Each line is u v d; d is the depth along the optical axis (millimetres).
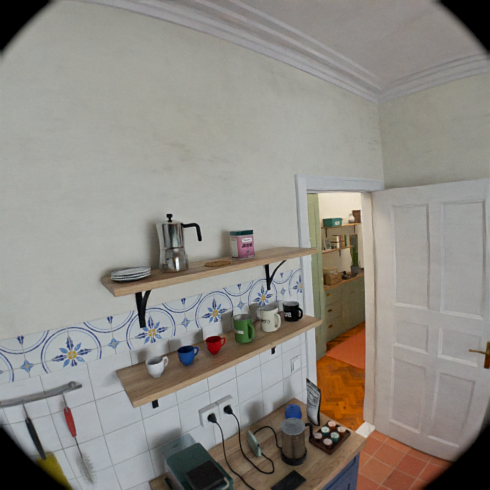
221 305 1177
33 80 742
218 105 1166
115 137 911
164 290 1028
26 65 723
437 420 1717
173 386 802
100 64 866
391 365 1999
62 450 782
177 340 1055
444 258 1651
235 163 1225
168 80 1023
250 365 1283
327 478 936
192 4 996
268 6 1094
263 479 959
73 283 838
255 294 1294
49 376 780
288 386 1449
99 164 882
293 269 1467
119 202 925
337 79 1684
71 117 822
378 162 2056
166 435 1020
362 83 1829
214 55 1148
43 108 769
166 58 1014
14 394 710
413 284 1832
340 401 2601
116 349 912
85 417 840
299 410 1270
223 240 1189
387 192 1910
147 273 852
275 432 1219
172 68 1031
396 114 1954
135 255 961
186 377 848
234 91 1217
